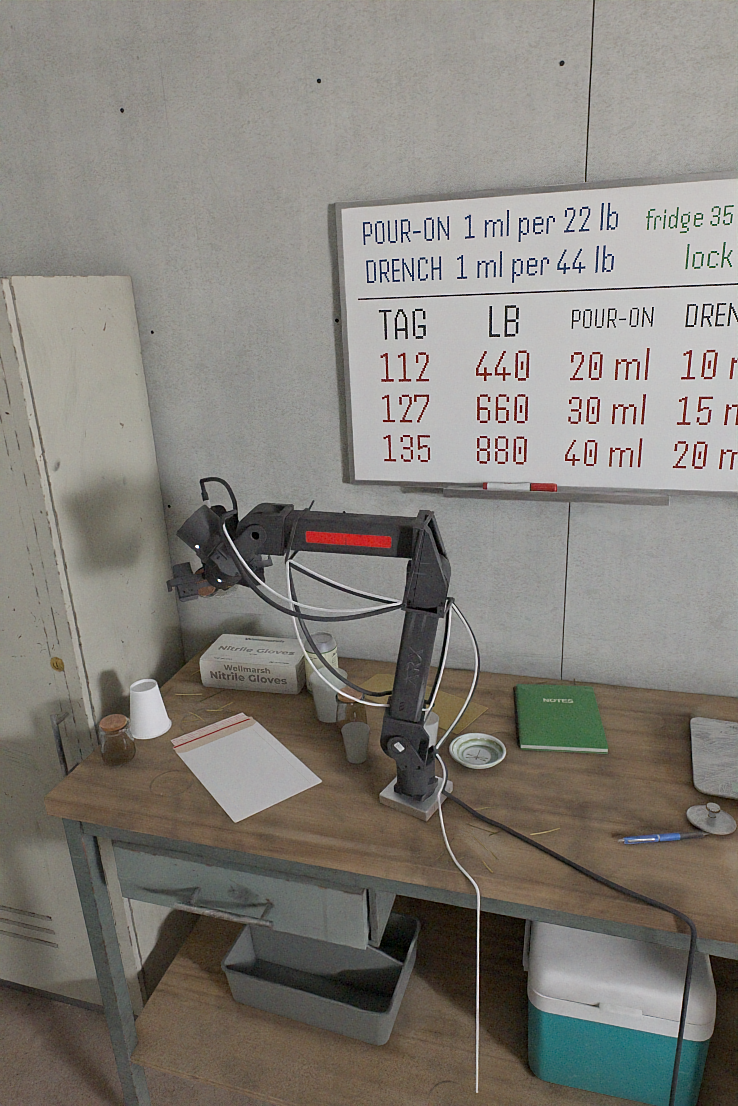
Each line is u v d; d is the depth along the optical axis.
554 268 1.269
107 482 1.472
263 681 1.523
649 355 1.272
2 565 1.387
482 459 1.415
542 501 1.426
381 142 1.296
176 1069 1.428
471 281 1.314
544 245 1.262
